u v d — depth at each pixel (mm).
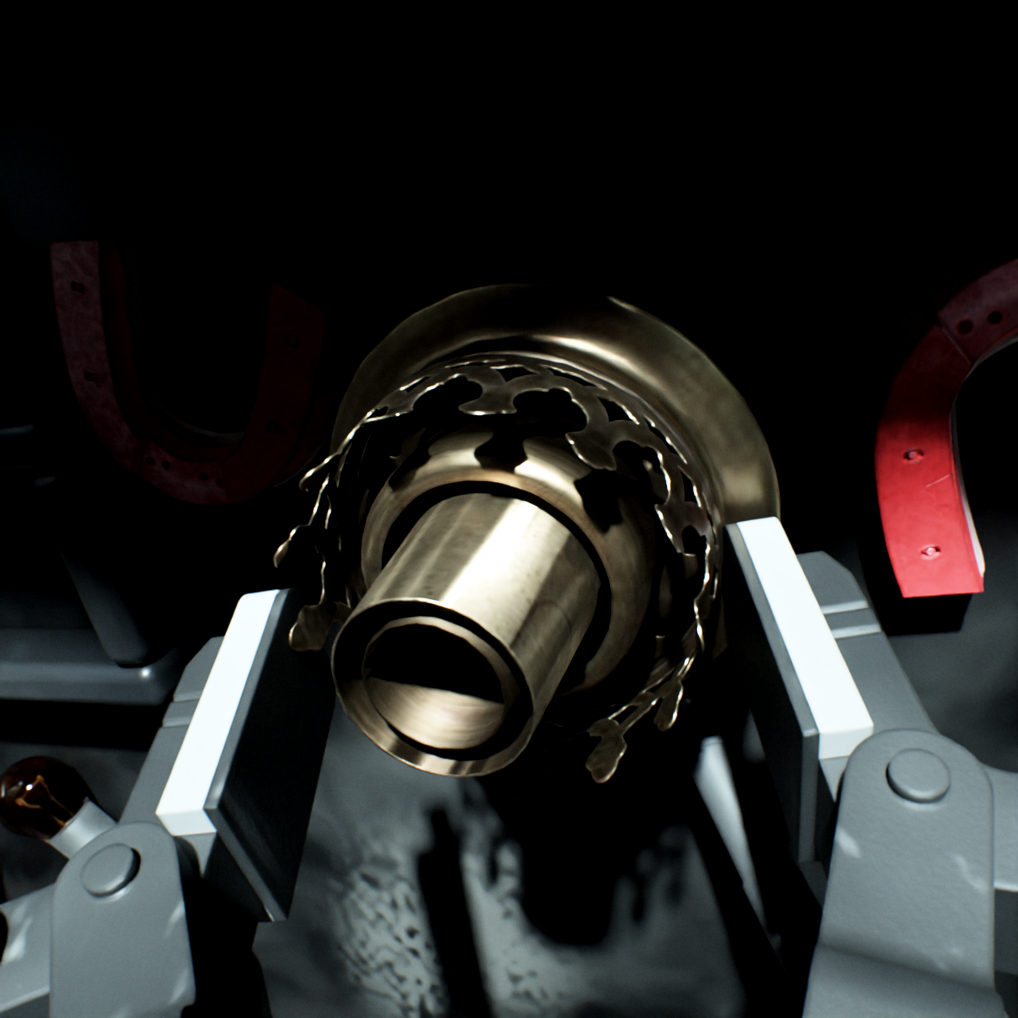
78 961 70
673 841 193
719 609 121
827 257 133
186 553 201
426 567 88
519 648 83
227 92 151
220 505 177
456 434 105
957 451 136
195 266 168
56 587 221
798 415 144
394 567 92
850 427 143
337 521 121
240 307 168
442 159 144
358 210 153
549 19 646
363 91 144
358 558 127
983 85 117
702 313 142
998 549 143
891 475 132
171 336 176
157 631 194
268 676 101
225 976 84
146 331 178
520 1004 235
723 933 201
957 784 70
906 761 71
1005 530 142
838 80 122
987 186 122
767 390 144
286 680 107
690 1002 215
